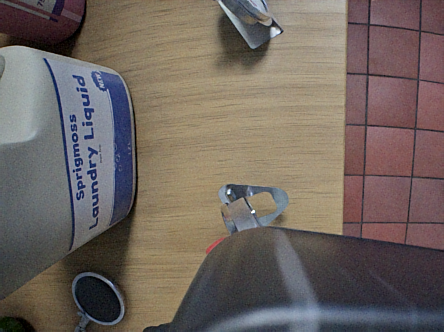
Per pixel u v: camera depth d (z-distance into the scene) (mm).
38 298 257
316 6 177
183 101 198
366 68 939
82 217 153
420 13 851
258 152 226
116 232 239
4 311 258
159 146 212
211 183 232
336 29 187
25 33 119
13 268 102
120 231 239
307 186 243
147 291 270
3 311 258
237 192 194
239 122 213
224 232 253
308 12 178
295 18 180
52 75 105
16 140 95
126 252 249
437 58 933
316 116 218
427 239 1279
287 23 181
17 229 100
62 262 243
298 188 243
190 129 210
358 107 1005
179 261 260
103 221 182
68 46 158
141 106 194
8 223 94
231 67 192
